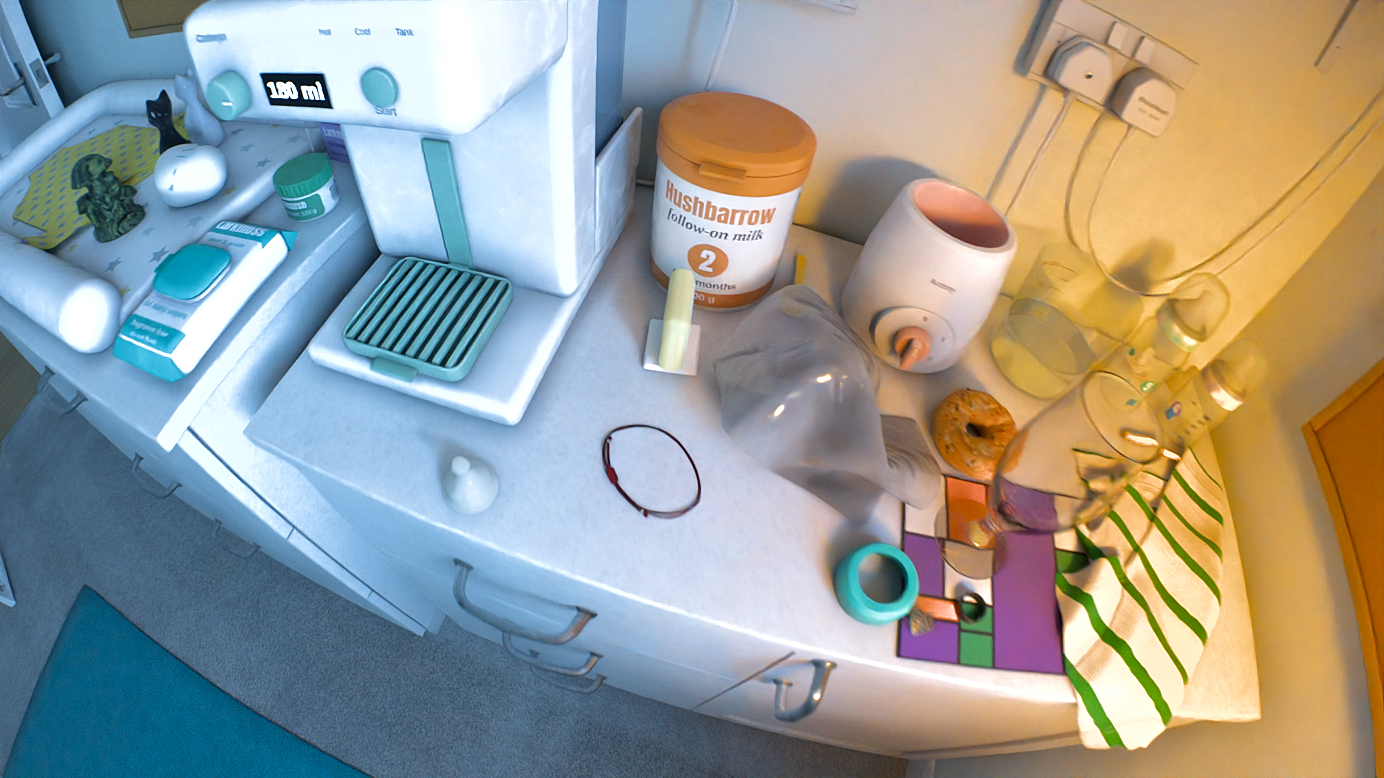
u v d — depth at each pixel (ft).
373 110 0.734
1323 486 1.101
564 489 1.300
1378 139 0.890
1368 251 1.029
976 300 1.387
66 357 1.174
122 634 2.857
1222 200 1.371
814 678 1.335
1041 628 1.189
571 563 1.196
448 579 1.978
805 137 1.374
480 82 0.721
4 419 3.578
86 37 1.941
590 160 1.303
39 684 2.352
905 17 1.379
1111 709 1.069
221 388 1.339
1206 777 1.174
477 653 3.455
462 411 1.354
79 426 3.789
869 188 1.882
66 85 2.304
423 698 3.208
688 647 1.614
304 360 1.417
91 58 2.081
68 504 3.325
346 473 1.240
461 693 3.276
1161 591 1.256
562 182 1.216
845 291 1.704
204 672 2.930
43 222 1.391
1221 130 1.208
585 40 1.018
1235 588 1.290
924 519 1.348
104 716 2.447
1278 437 1.390
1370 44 0.719
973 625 1.187
